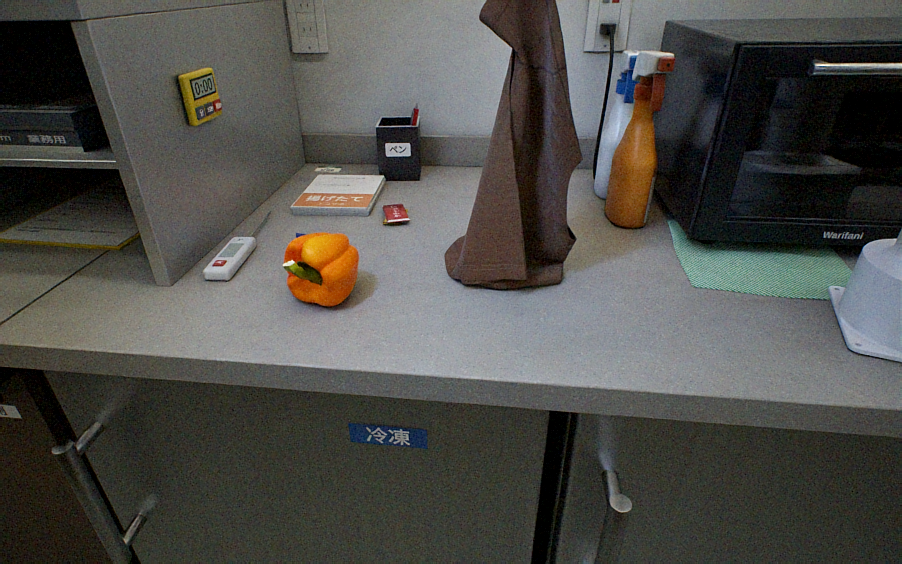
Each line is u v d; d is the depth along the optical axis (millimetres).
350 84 999
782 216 709
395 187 939
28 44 916
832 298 584
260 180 873
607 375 489
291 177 999
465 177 979
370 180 930
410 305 600
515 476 592
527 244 657
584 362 506
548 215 624
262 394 580
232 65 767
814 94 856
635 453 550
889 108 817
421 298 613
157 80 604
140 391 605
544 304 596
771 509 565
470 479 605
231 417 606
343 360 516
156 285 651
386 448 597
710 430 521
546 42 534
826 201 717
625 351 519
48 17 498
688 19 873
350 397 565
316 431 599
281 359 519
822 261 667
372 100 1008
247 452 634
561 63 517
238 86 787
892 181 799
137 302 617
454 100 988
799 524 570
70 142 618
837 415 456
